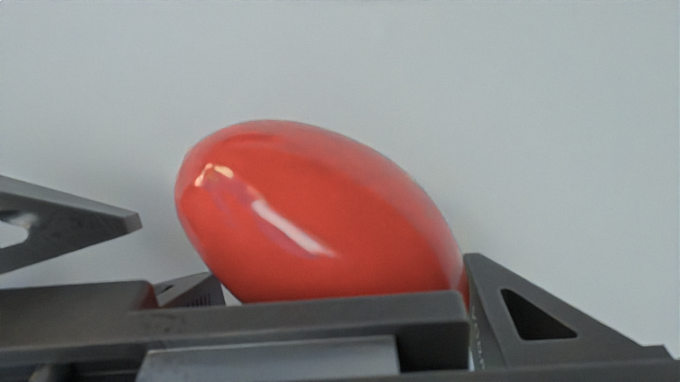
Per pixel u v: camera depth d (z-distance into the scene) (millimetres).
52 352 88
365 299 90
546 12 191
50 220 110
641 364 74
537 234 203
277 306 91
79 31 185
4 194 106
